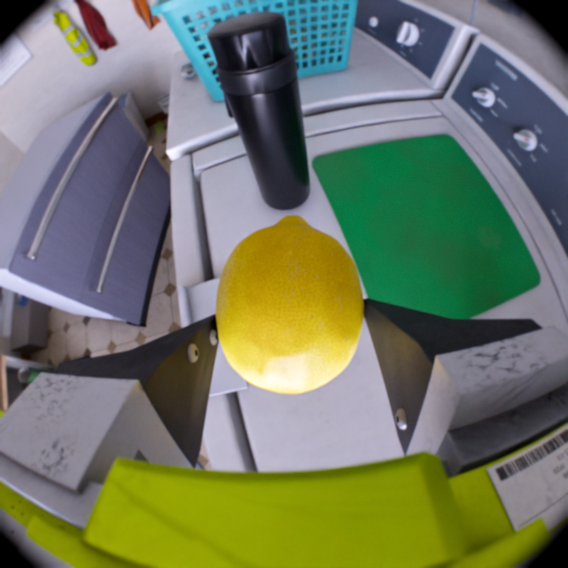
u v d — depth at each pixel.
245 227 0.357
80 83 1.327
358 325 0.093
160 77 1.605
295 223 0.105
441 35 0.312
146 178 1.259
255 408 0.281
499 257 0.283
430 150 0.353
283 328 0.081
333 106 0.443
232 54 0.148
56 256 0.758
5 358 0.963
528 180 0.288
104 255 1.020
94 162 0.879
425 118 0.392
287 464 0.255
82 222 0.873
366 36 0.520
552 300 0.251
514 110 0.260
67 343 1.413
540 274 0.266
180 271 0.353
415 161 0.349
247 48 0.143
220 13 0.281
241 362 0.090
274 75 0.169
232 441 0.273
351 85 0.441
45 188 0.664
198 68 0.384
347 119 0.403
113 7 0.885
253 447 0.267
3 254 0.611
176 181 0.413
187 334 0.084
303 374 0.086
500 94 0.270
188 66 0.523
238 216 0.365
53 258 0.744
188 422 0.068
